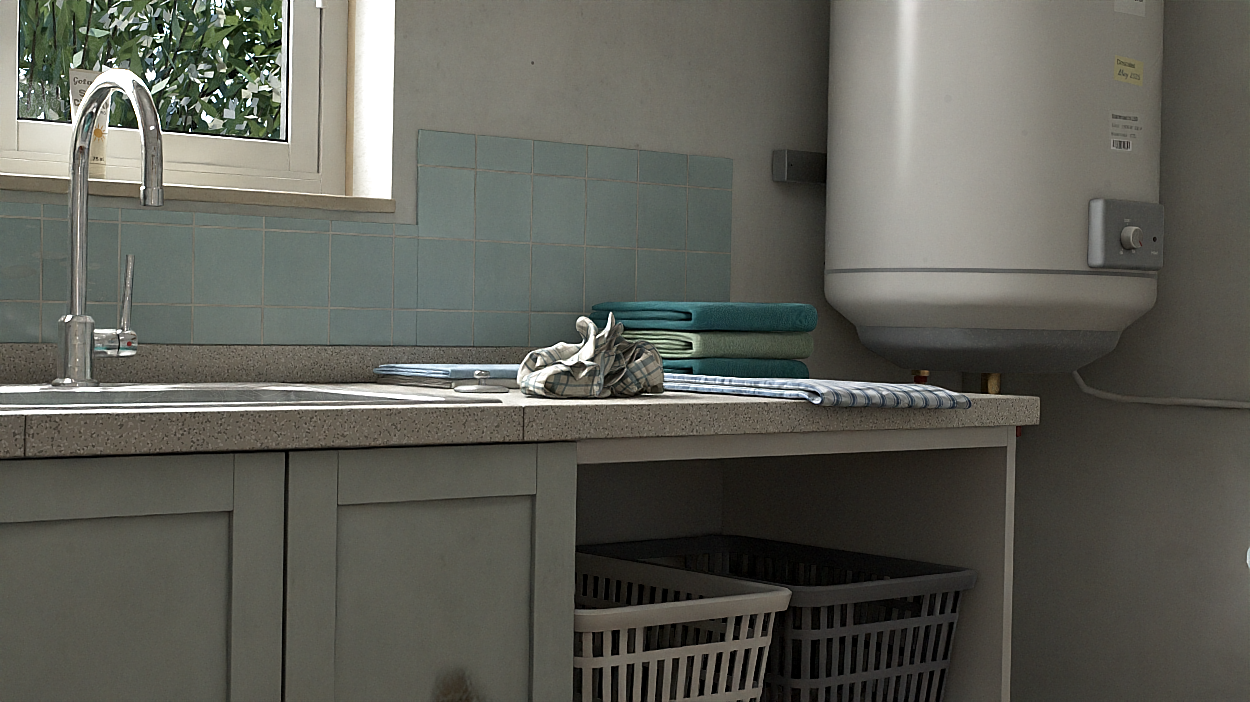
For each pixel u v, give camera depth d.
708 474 3.000
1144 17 2.827
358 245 2.594
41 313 2.312
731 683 2.319
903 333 2.873
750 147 3.063
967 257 2.762
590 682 2.179
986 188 2.753
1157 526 3.094
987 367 2.866
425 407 1.937
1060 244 2.756
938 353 2.858
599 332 2.774
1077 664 3.213
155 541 1.781
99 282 2.359
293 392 2.333
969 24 2.757
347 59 2.723
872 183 2.850
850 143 2.896
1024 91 2.746
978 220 2.757
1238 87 2.983
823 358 3.182
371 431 1.896
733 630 2.423
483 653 2.025
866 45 2.862
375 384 2.549
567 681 2.088
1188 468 3.050
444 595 1.991
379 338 2.620
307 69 2.687
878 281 2.839
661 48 2.938
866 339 2.967
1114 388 3.158
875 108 2.845
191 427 1.771
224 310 2.469
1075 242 2.762
